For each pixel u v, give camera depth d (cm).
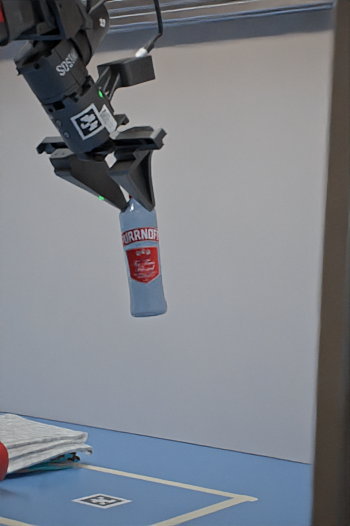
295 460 148.5
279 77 150.7
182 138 160.2
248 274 153.2
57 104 102.0
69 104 101.1
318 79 147.2
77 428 167.6
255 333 152.4
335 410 46.8
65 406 172.8
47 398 175.1
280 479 136.5
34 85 100.6
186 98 159.8
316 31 147.5
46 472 134.5
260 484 132.9
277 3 146.5
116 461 143.1
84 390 170.6
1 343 181.3
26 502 118.7
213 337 156.5
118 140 104.5
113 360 167.3
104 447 152.7
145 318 163.8
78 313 171.5
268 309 151.2
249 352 152.9
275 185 150.8
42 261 176.1
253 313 152.6
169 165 161.5
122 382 166.2
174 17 156.4
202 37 158.3
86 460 142.9
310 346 147.3
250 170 153.2
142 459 145.2
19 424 144.8
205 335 157.3
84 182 109.1
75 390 171.7
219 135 156.4
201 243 157.9
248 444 152.9
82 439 139.4
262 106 152.2
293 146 149.3
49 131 175.6
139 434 164.2
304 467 144.9
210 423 156.7
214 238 156.6
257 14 151.2
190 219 159.1
